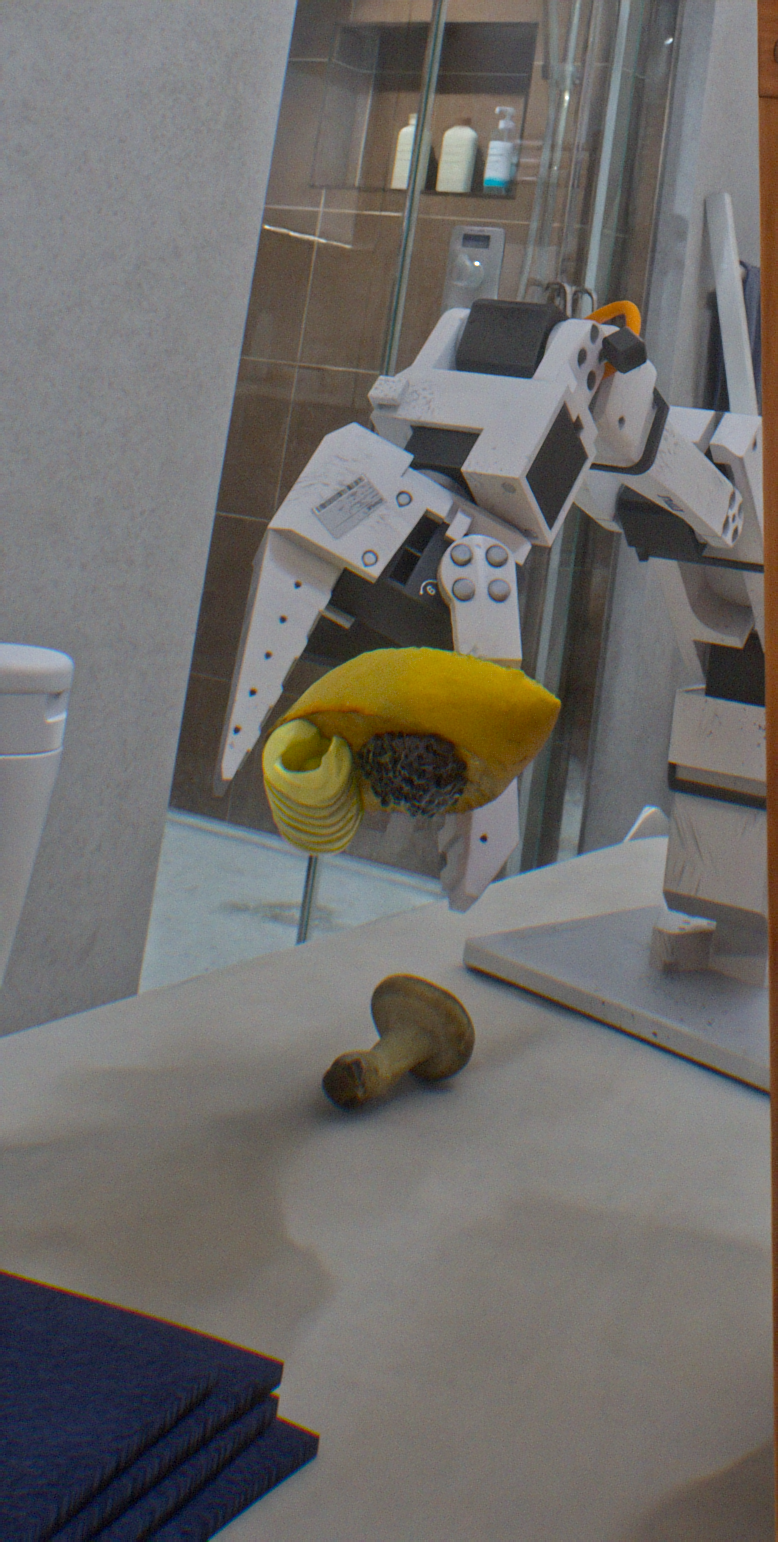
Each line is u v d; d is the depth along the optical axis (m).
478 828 0.457
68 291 1.910
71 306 1.914
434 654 0.430
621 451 0.572
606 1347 0.446
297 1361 0.422
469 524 0.503
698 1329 0.460
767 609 0.298
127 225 1.984
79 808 1.945
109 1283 0.447
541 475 0.507
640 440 0.587
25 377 1.860
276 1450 0.379
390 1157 0.542
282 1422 0.389
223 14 2.114
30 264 1.862
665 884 0.721
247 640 0.465
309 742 0.447
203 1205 0.495
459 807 0.446
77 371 1.925
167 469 2.052
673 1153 0.571
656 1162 0.562
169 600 2.061
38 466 1.879
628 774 3.084
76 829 1.942
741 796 0.709
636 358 0.546
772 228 0.304
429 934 0.789
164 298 2.040
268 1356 0.422
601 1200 0.530
